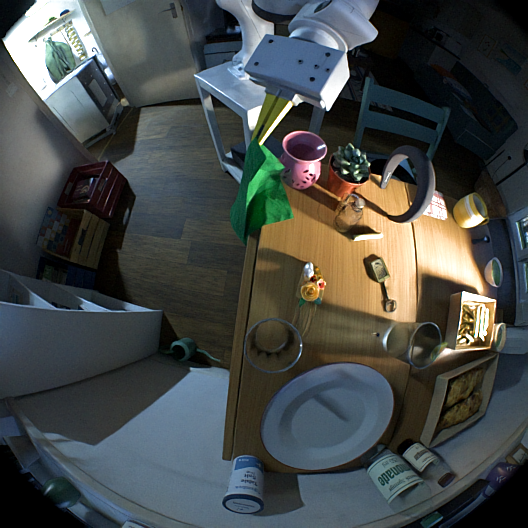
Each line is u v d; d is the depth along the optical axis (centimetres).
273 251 37.8
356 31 11.4
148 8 54.5
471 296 31.4
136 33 74.8
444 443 21.2
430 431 21.9
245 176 28.8
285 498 16.9
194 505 11.8
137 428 30.6
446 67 152.4
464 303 30.9
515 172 92.6
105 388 42.3
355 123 148.6
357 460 23.7
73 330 39.7
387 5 116.7
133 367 68.0
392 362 31.1
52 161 83.8
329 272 36.6
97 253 109.0
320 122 76.6
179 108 155.2
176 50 102.7
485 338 28.6
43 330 27.6
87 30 84.3
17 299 33.1
